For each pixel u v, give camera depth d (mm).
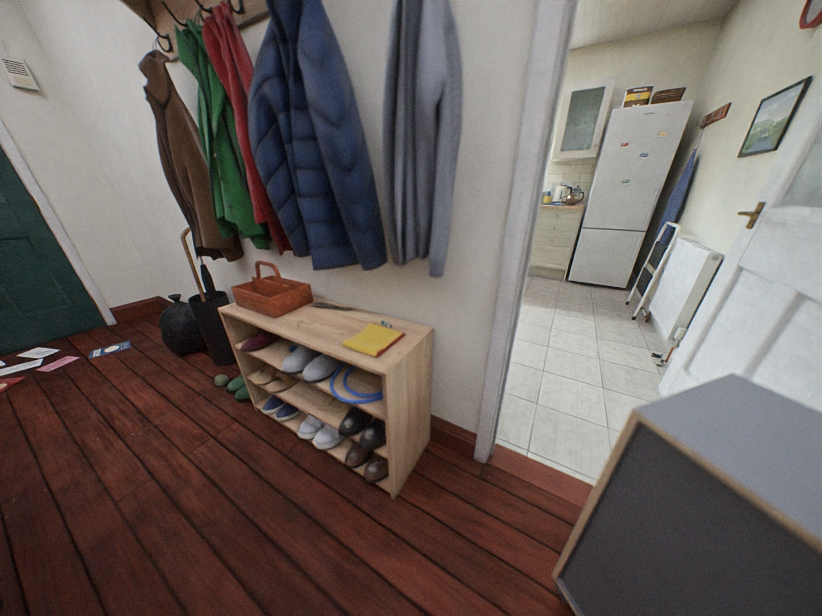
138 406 1448
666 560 477
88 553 863
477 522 939
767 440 421
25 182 1816
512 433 1279
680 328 1683
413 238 756
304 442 1238
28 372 1721
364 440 931
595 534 619
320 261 893
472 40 619
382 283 1050
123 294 2352
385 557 851
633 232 2784
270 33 701
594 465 1130
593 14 2354
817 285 771
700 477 412
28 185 1827
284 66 713
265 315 1081
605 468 555
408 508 981
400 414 887
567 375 1673
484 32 603
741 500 370
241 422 1346
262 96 752
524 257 771
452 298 915
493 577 806
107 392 1548
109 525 935
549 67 563
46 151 1866
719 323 1168
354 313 1097
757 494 347
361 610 744
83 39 1467
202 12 961
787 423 451
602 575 617
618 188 2711
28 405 1457
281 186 888
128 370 1736
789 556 335
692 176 2262
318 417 1076
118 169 1897
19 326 1922
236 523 939
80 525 935
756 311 985
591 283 3283
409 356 852
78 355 1896
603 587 619
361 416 1028
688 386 1261
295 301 1123
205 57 943
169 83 1089
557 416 1373
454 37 605
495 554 857
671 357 1844
